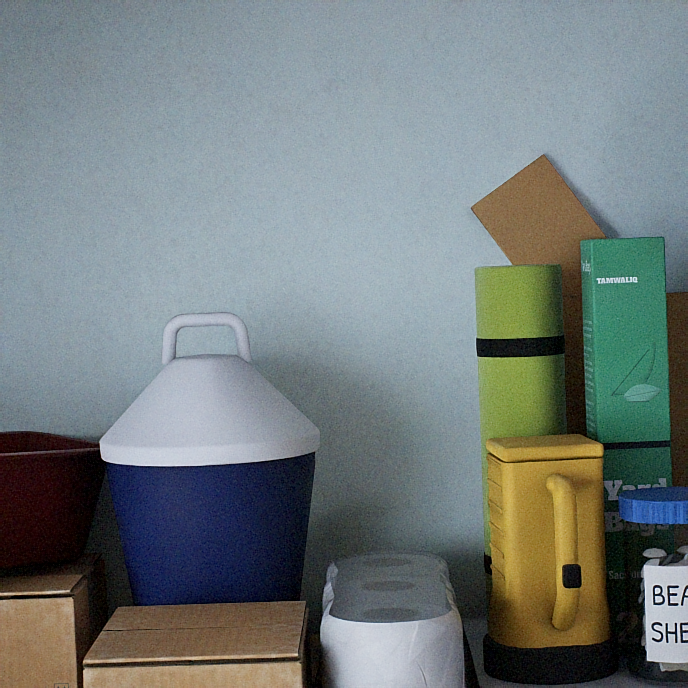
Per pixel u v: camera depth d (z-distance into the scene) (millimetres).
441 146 1631
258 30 1627
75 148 1635
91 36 1629
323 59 1628
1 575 1523
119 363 1645
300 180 1634
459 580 1652
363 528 1651
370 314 1640
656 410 1453
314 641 1605
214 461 1448
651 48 1625
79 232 1639
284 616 1372
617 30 1624
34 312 1643
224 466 1453
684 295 1612
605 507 1456
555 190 1622
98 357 1645
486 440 1516
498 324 1496
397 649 1255
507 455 1378
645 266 1447
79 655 1465
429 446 1646
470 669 1513
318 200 1635
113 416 1647
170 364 1523
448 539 1650
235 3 1626
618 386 1452
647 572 1358
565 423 1521
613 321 1449
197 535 1462
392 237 1636
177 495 1457
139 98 1632
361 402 1644
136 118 1633
